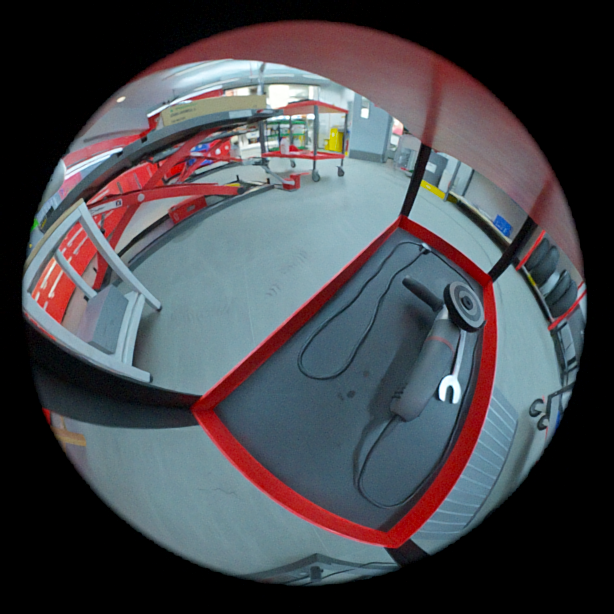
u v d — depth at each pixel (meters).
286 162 2.166
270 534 0.122
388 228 0.395
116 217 1.400
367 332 0.270
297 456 0.167
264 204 1.017
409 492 0.104
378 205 1.056
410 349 0.254
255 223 0.858
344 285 0.336
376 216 0.934
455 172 1.113
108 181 0.402
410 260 0.390
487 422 0.217
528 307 0.520
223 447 0.139
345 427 0.191
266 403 0.212
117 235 0.523
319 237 0.765
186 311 0.530
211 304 0.548
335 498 0.121
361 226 0.842
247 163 2.278
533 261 0.497
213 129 0.568
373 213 0.959
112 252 0.261
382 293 0.317
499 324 0.469
